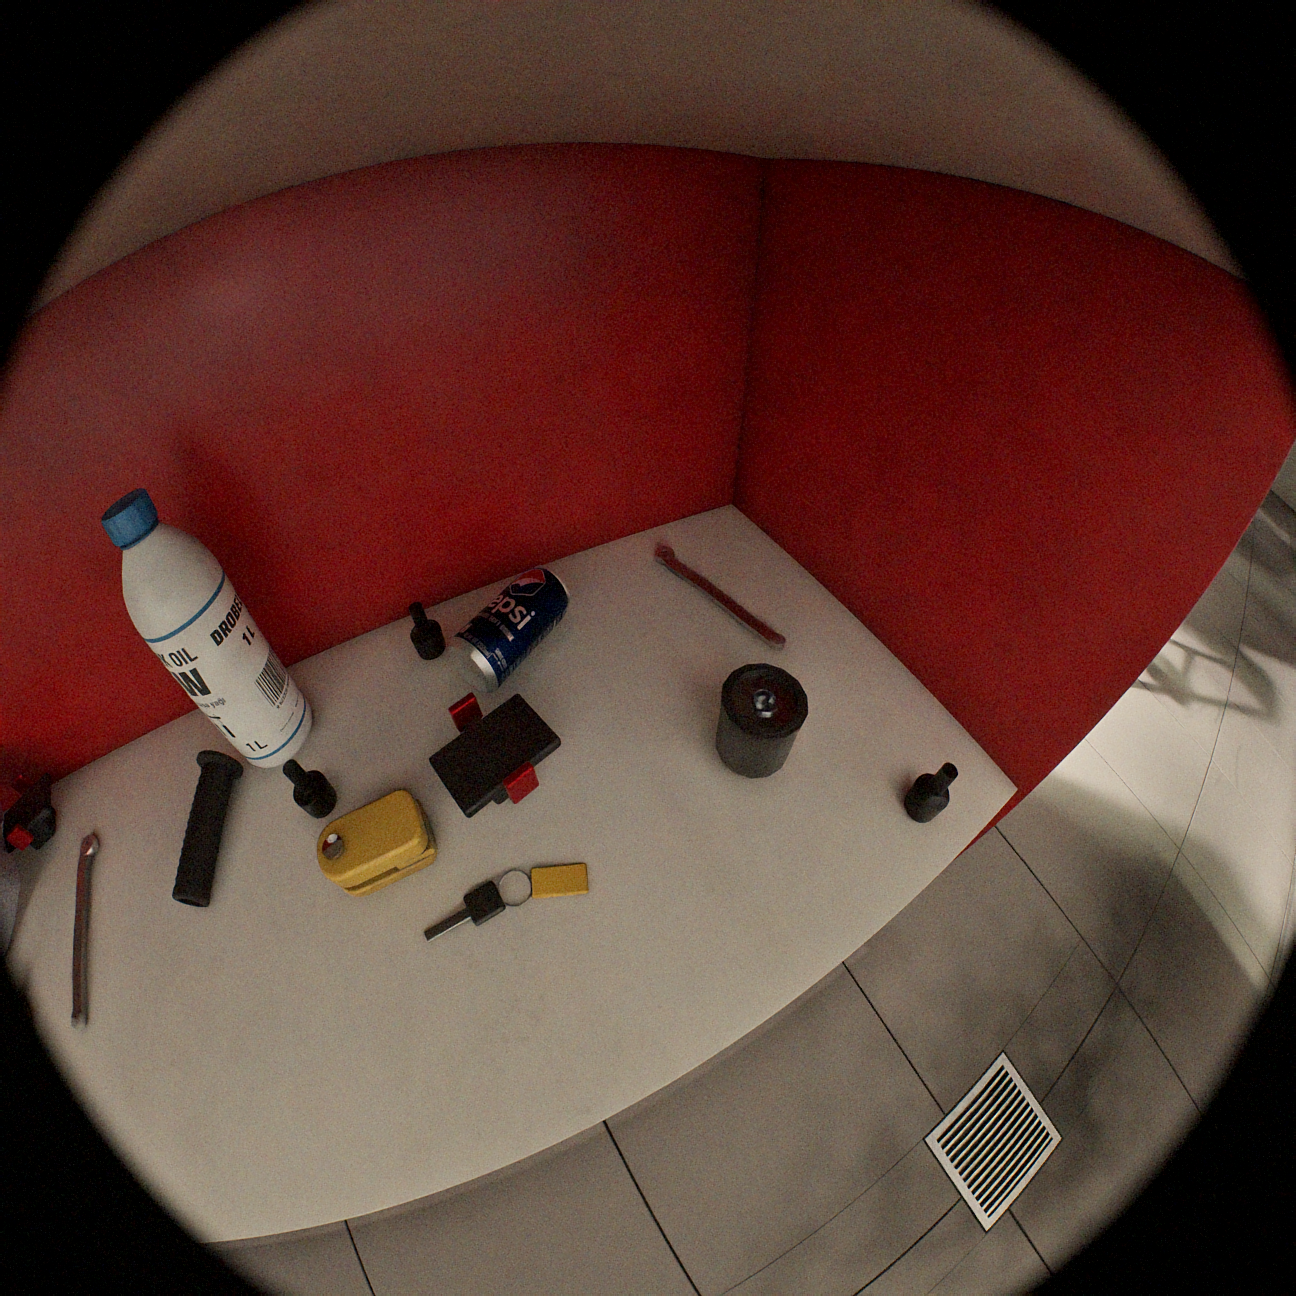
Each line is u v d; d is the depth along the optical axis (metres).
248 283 0.243
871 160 0.260
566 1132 0.226
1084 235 0.175
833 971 0.692
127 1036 0.207
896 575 0.437
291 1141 0.197
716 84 0.134
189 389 0.261
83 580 0.276
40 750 0.310
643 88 0.144
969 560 0.356
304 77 0.069
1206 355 0.142
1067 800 0.858
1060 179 0.134
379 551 0.445
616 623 0.499
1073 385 0.227
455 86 0.116
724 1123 0.553
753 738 0.340
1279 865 0.635
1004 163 0.150
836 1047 0.614
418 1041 0.254
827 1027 0.636
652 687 0.446
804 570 0.558
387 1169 0.198
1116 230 0.156
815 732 0.414
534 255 0.341
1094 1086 0.489
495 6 0.061
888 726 0.416
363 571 0.448
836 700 0.436
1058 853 0.783
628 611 0.510
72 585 0.270
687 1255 0.428
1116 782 0.873
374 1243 0.399
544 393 0.431
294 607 0.427
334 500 0.388
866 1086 0.570
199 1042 0.223
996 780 0.375
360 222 0.260
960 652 0.394
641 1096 0.241
